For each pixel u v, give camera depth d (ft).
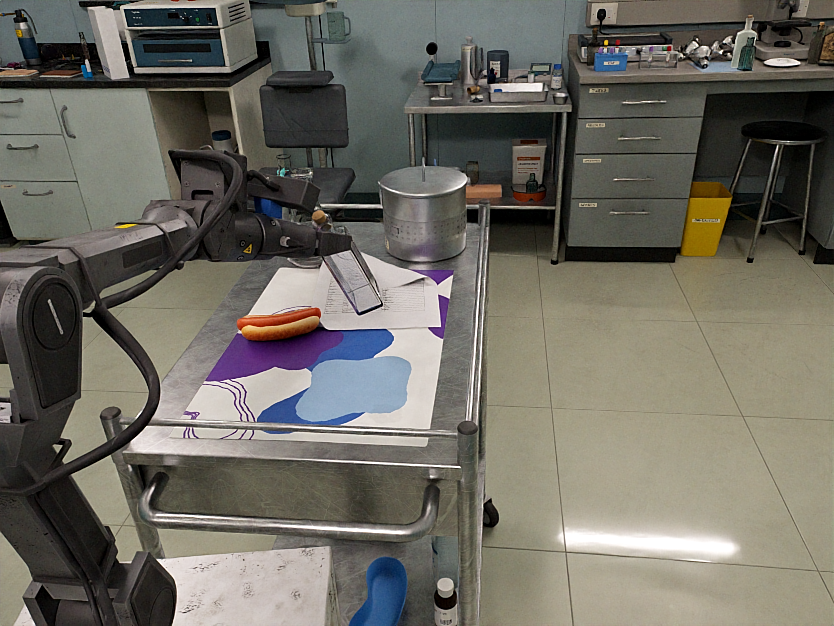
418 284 4.006
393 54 11.155
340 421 2.925
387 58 11.196
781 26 9.127
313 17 11.016
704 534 5.926
